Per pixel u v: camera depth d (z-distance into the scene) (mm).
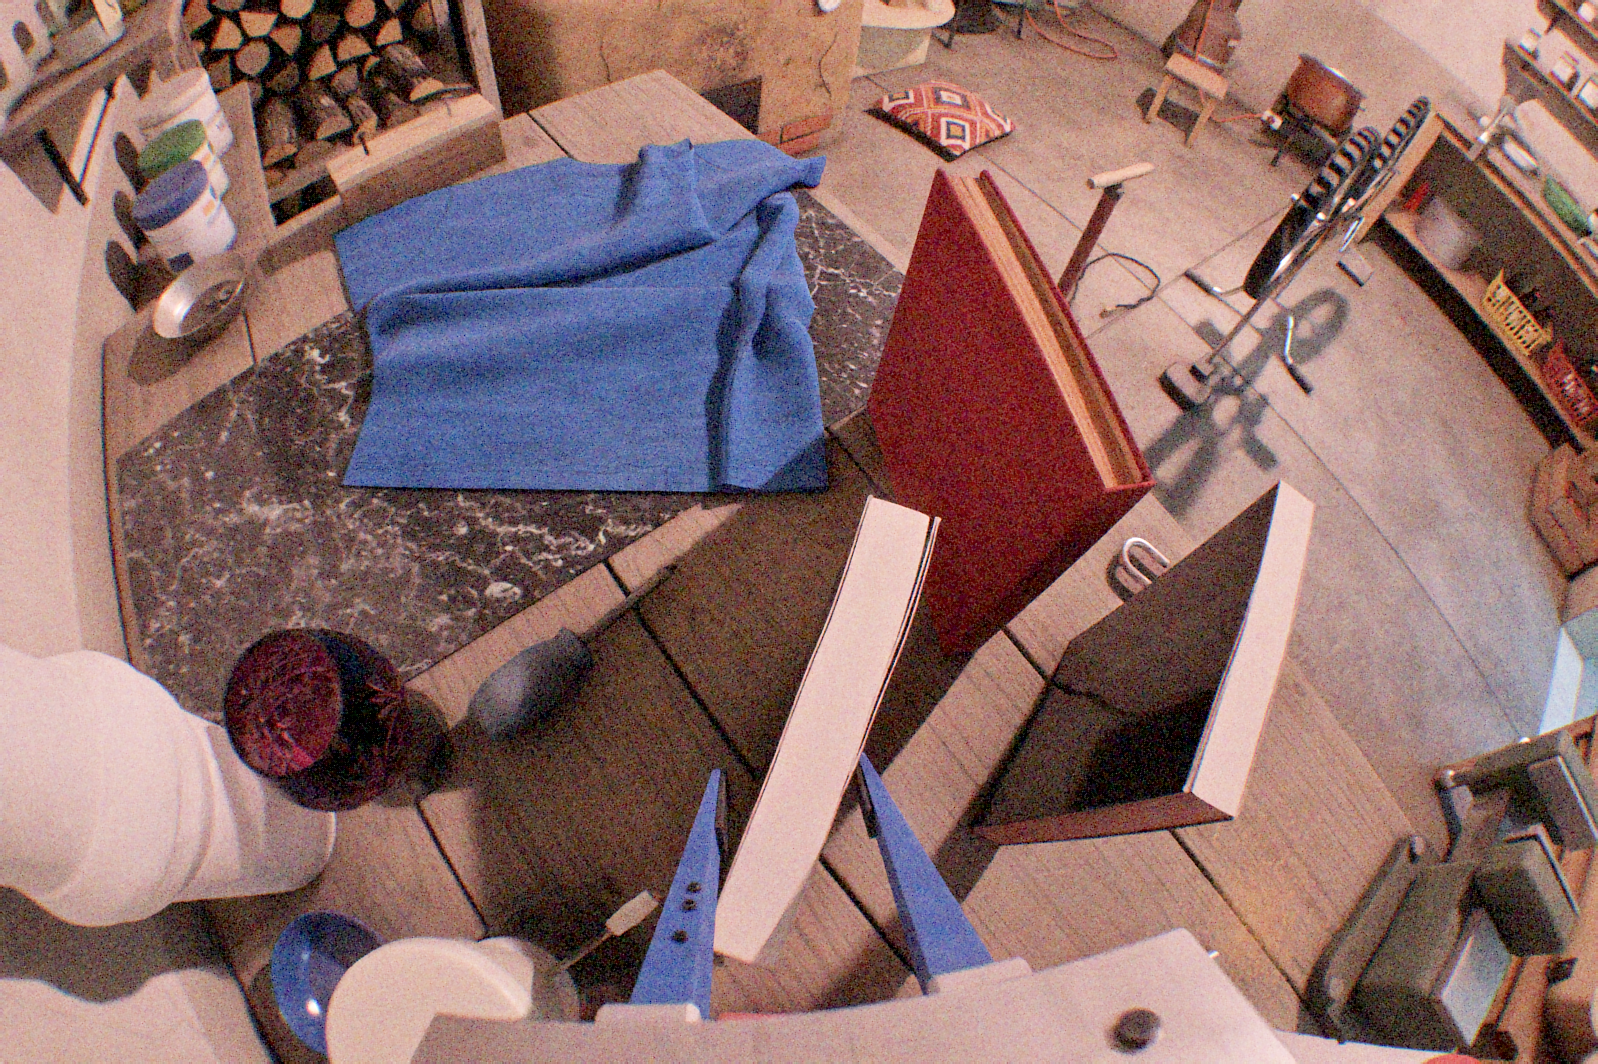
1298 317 1957
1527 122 1581
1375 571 1488
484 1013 148
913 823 363
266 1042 251
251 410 449
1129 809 215
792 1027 75
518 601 403
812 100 1858
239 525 403
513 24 1240
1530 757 289
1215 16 2450
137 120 594
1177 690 226
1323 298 2048
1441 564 1527
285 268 528
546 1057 69
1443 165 2083
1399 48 1944
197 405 446
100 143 557
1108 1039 63
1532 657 1398
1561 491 1523
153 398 447
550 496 439
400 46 1276
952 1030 71
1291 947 326
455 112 556
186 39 897
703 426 472
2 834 103
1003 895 345
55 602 285
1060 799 267
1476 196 2007
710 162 621
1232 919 337
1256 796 378
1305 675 1328
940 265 334
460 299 491
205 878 206
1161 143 2405
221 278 509
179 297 484
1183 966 71
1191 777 181
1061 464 255
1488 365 2105
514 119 653
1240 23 2566
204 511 404
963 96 2141
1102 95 2552
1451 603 1464
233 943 275
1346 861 355
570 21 1220
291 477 425
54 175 414
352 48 1260
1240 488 1564
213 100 680
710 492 451
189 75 643
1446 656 1379
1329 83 2074
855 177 1988
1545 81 1393
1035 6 2851
